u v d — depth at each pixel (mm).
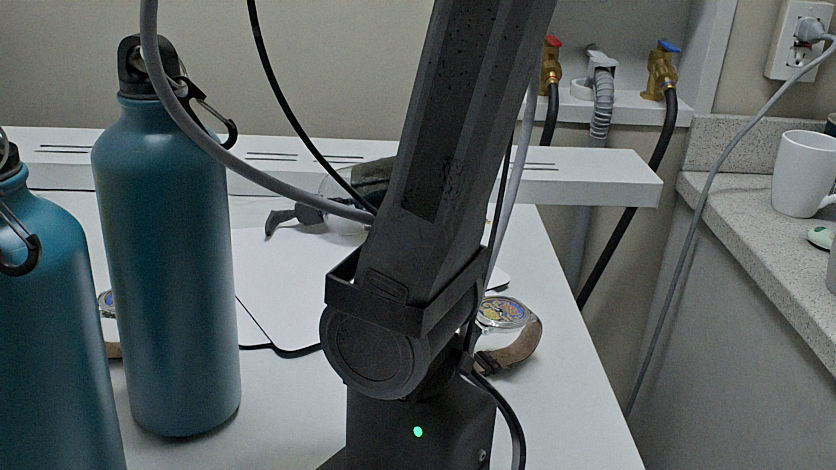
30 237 275
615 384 1353
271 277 649
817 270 867
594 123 1078
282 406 511
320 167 825
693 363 1095
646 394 1279
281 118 1097
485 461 423
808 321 786
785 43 1039
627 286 1254
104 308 518
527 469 471
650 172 874
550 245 755
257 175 383
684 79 1142
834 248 805
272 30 1037
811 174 961
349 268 389
